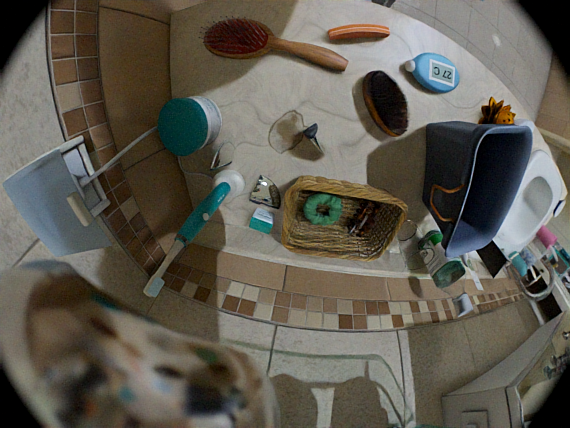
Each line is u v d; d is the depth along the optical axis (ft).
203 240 1.168
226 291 0.942
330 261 1.131
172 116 0.595
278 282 1.035
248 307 0.878
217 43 0.475
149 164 0.736
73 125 0.236
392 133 0.643
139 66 0.405
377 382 0.529
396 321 0.814
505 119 0.274
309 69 0.576
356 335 0.767
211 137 0.772
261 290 0.978
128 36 0.249
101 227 0.477
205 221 0.754
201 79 0.639
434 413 0.276
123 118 0.464
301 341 0.745
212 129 0.730
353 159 0.837
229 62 0.579
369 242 1.077
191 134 0.654
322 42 0.474
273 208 1.151
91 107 0.282
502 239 0.813
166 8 0.298
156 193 0.848
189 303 0.830
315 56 0.495
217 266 1.073
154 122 0.672
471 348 0.504
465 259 0.843
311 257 1.149
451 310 0.802
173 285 0.896
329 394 0.511
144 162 0.693
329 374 0.597
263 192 0.999
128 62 0.337
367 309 0.899
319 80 0.604
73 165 0.279
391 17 0.298
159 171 0.834
